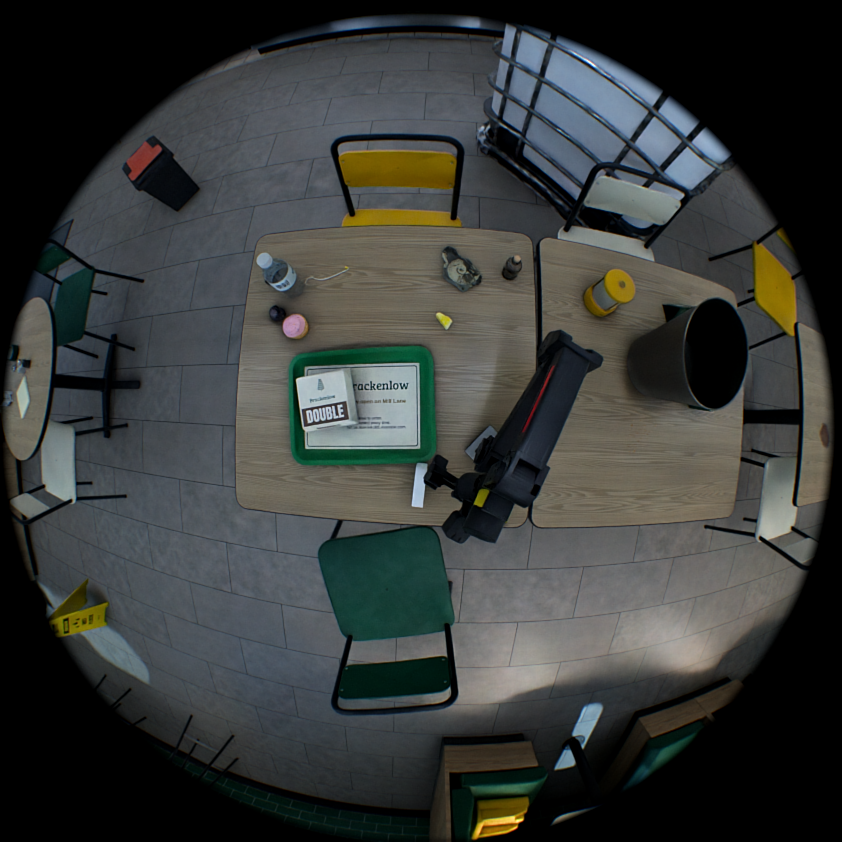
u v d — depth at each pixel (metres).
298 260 0.885
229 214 1.640
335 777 1.728
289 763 1.737
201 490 1.684
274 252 0.887
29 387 0.942
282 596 1.684
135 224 1.664
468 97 1.571
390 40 1.564
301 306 0.888
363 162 0.890
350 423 0.833
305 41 1.553
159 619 1.728
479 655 1.659
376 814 1.638
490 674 1.660
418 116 1.587
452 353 0.879
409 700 1.681
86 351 1.568
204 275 1.654
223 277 1.650
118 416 1.696
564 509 0.880
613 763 1.532
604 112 0.815
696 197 1.533
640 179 0.974
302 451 0.891
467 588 1.650
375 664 1.035
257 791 1.639
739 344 0.586
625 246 1.131
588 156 1.060
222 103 1.620
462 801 1.110
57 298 1.225
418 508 0.892
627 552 1.618
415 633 1.195
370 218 1.162
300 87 1.600
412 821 1.580
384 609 1.203
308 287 0.886
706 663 1.613
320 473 0.898
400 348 0.863
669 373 0.636
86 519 1.733
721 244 1.538
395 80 1.580
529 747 1.499
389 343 0.883
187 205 1.648
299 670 1.697
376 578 1.201
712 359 0.688
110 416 1.699
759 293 1.103
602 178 0.824
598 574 1.627
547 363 0.622
